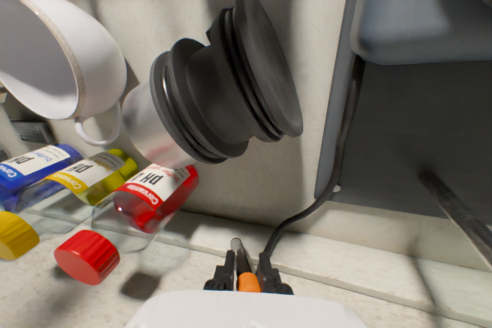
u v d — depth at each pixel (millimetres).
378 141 173
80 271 156
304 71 172
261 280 145
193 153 139
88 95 171
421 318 187
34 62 204
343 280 203
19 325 197
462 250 206
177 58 124
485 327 181
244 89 106
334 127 178
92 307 205
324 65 166
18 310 207
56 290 222
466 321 181
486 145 155
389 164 179
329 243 240
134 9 189
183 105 118
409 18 90
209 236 255
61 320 197
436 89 148
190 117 120
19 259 259
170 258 247
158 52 201
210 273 228
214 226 269
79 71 158
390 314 189
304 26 158
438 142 162
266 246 222
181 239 253
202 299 92
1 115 317
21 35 191
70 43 152
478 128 152
